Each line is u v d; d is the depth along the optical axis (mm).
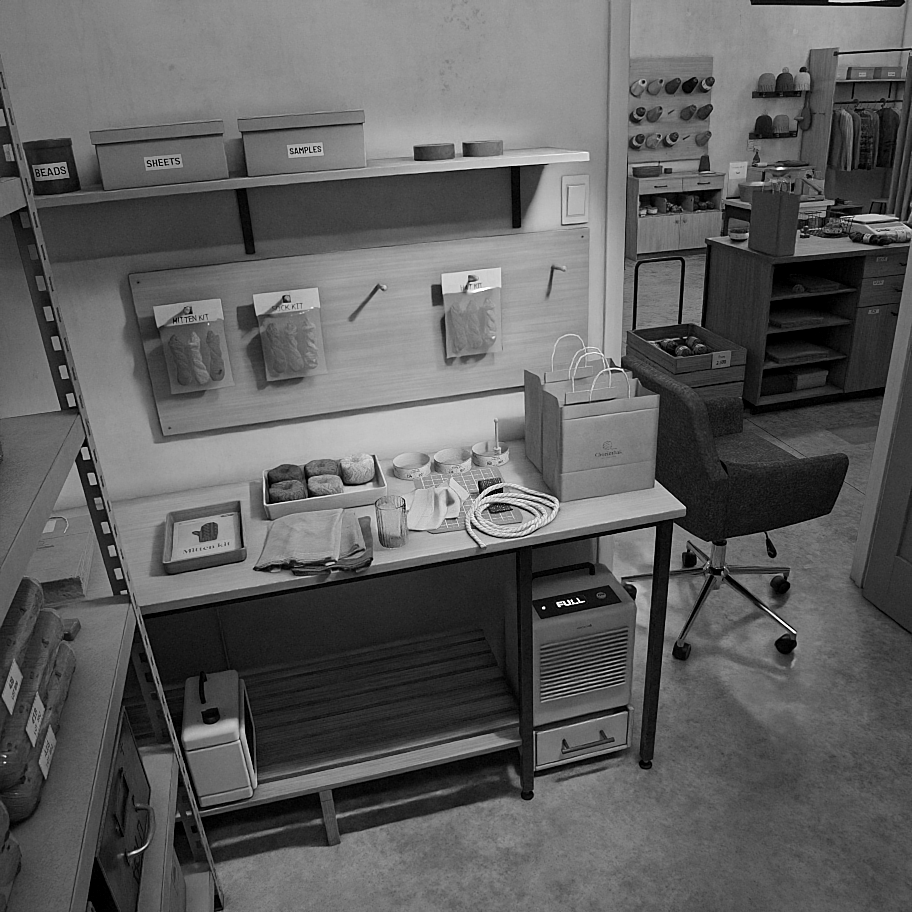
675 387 2169
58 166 1476
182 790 1686
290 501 1803
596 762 2171
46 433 1205
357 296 1883
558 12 1752
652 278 7505
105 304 1762
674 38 7793
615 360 2133
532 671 1886
